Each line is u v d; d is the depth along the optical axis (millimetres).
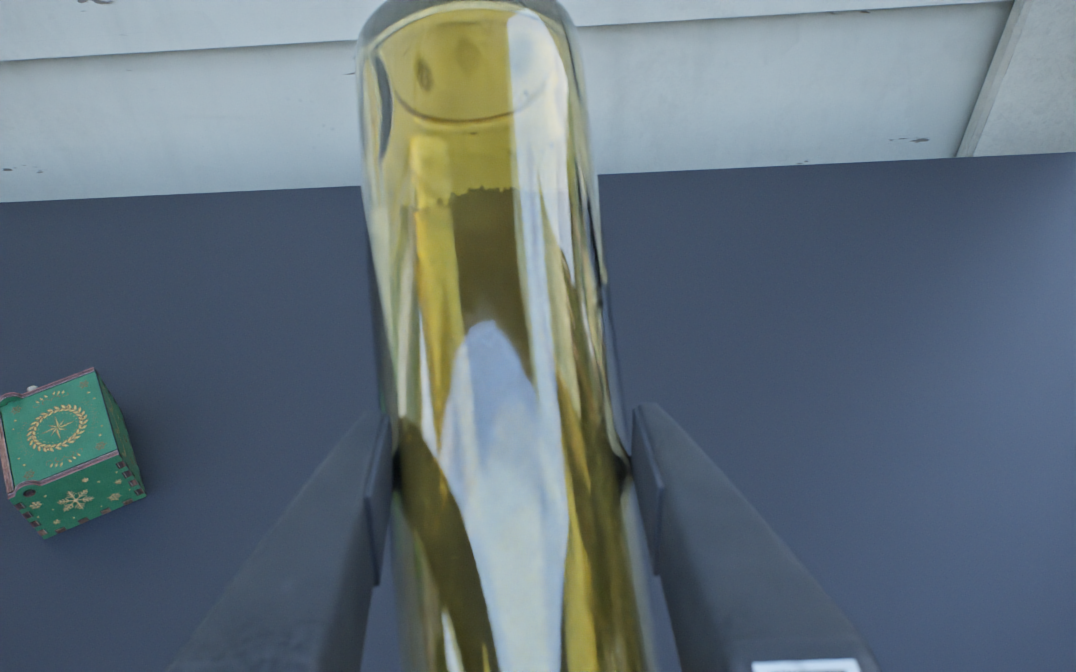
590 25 655
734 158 753
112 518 475
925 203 614
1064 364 519
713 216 613
